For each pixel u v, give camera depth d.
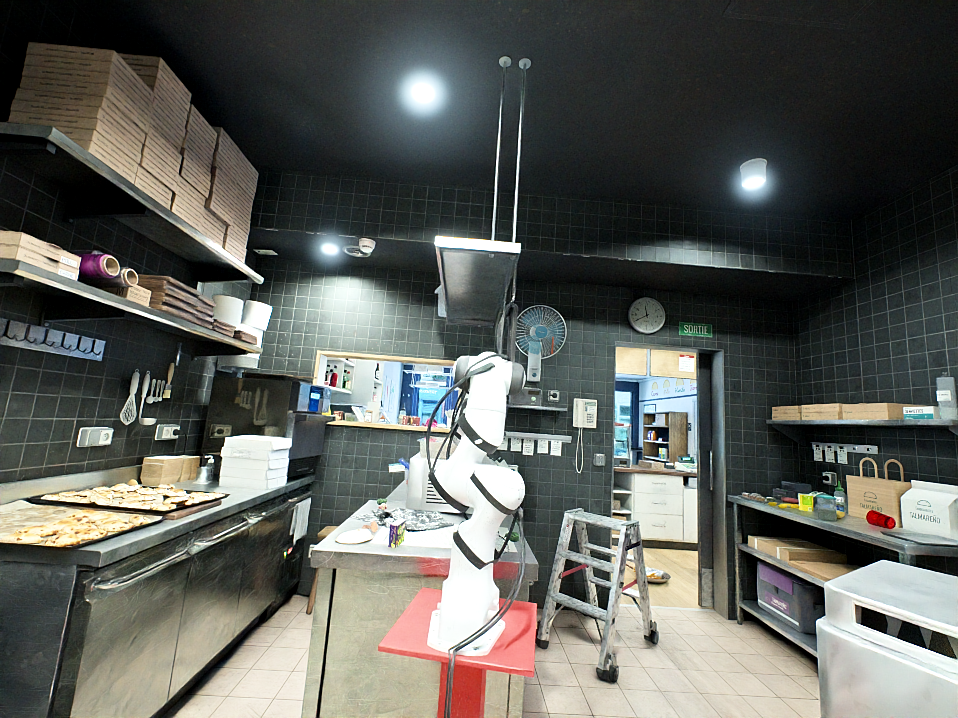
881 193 2.654
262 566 2.364
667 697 2.118
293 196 2.847
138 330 2.216
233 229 2.395
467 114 2.228
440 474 1.097
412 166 2.724
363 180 2.884
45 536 1.347
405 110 2.232
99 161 1.525
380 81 2.050
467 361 1.210
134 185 1.688
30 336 1.669
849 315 2.943
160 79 1.788
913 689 0.868
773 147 2.311
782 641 2.808
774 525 3.202
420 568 1.270
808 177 2.548
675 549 4.903
